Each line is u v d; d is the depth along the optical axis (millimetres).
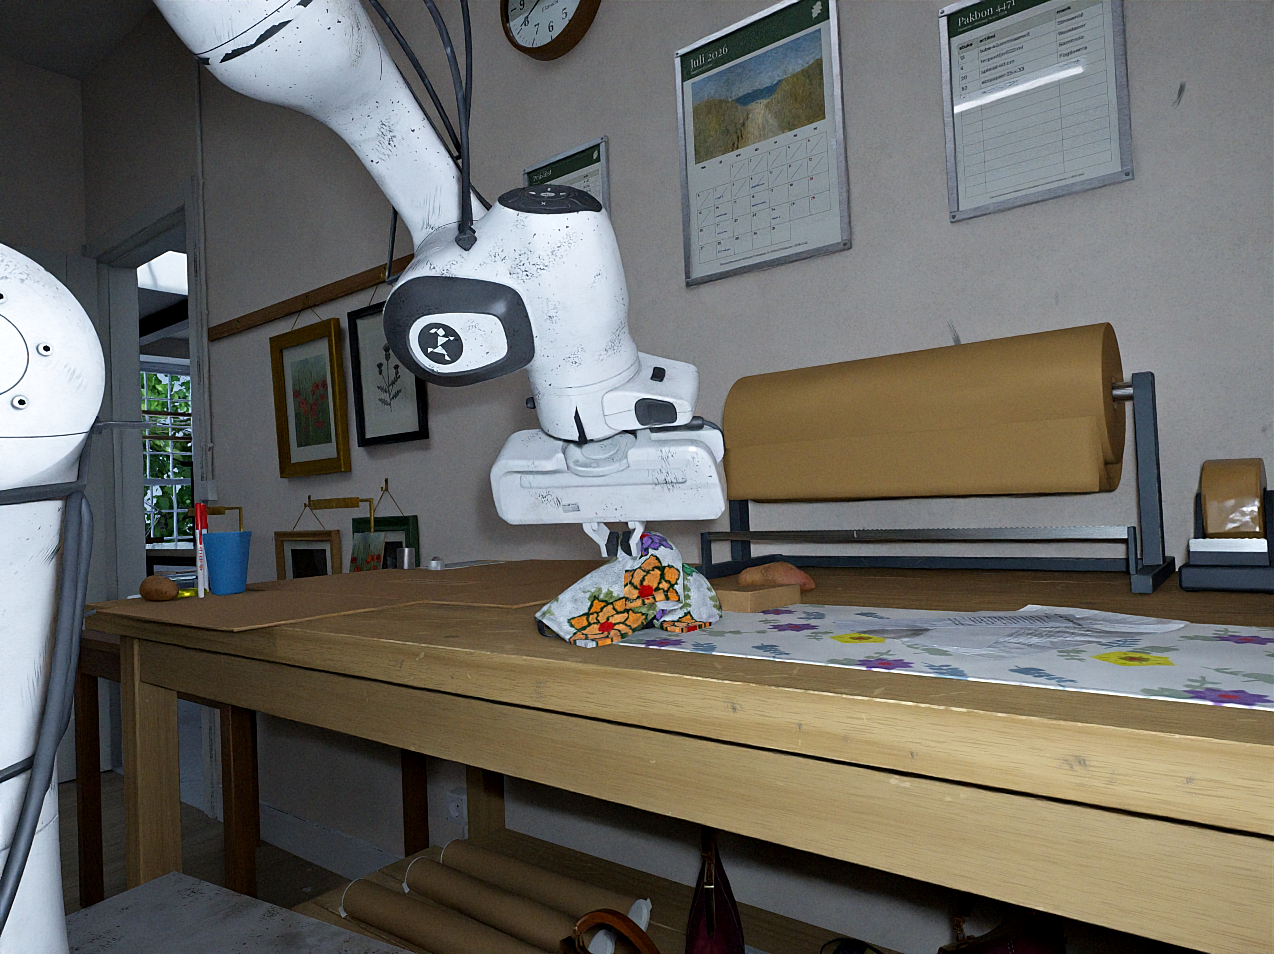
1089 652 566
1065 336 962
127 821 1258
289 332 2341
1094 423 919
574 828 1722
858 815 524
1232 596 810
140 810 1232
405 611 986
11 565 325
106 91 3296
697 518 685
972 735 440
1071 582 980
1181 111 1047
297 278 2395
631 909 1295
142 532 3477
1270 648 553
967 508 1217
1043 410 948
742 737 530
